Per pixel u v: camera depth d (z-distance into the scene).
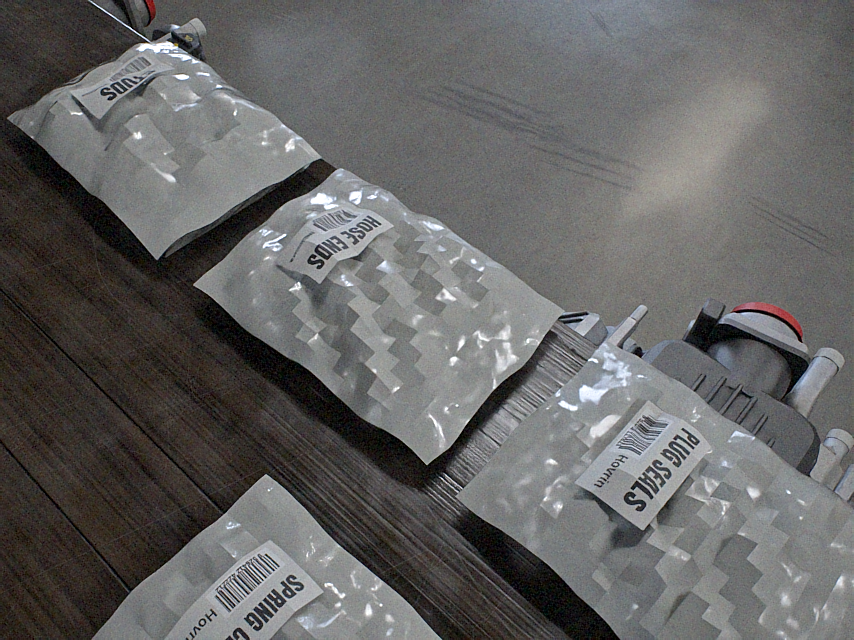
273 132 0.635
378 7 2.978
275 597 0.404
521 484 0.456
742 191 2.434
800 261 2.273
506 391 0.533
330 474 0.496
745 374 1.007
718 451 0.455
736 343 1.036
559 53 2.827
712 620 0.401
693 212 2.380
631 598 0.415
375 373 0.484
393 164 2.485
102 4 1.464
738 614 0.409
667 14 2.974
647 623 0.412
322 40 2.855
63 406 0.522
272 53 2.807
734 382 1.002
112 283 0.583
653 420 0.465
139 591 0.432
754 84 2.738
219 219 0.598
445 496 0.489
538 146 2.542
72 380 0.534
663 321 2.143
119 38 0.755
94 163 0.606
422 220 0.573
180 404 0.524
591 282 2.218
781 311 1.065
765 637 0.400
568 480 0.453
